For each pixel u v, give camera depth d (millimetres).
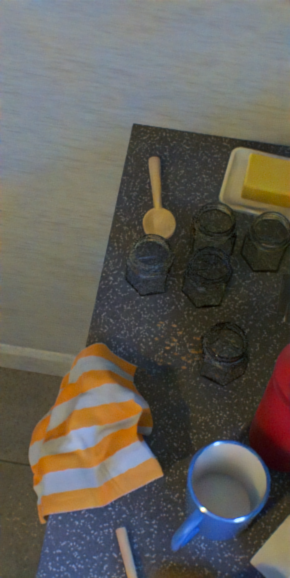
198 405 1001
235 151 1163
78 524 932
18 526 1830
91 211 1410
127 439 922
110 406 967
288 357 823
